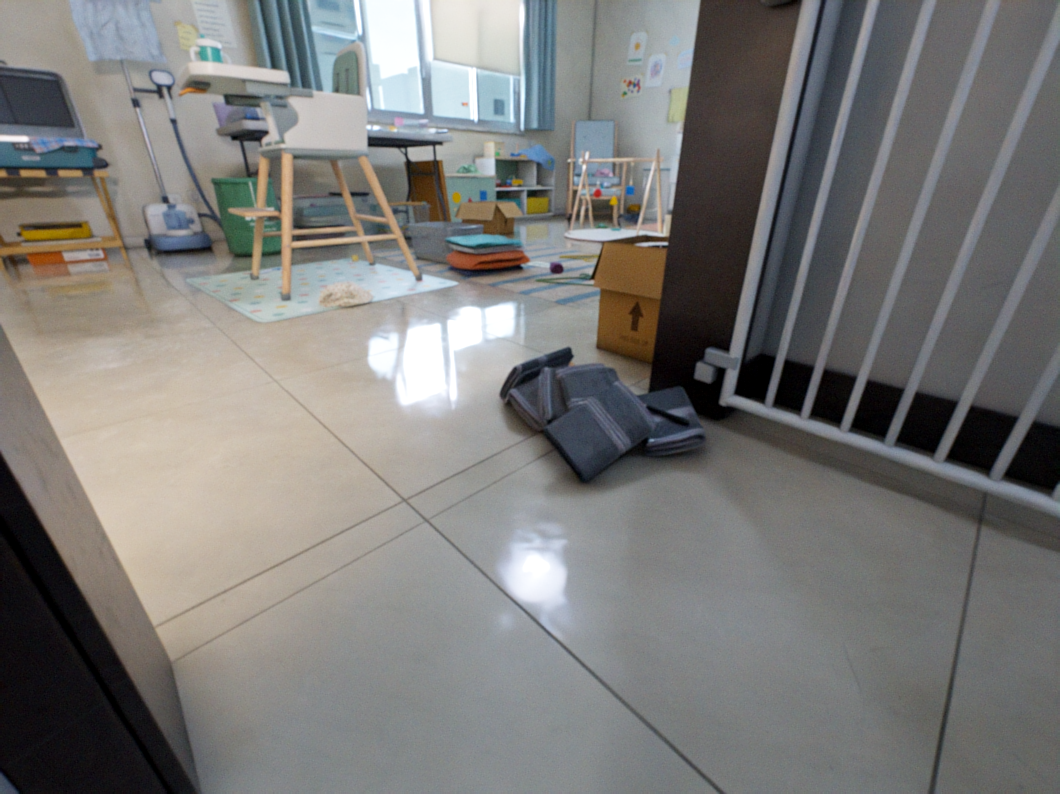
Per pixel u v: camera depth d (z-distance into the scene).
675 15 4.653
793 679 0.433
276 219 1.784
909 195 0.721
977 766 0.369
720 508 0.657
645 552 0.580
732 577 0.543
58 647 0.243
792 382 0.922
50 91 2.609
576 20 5.112
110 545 0.377
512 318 1.544
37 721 0.247
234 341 1.328
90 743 0.269
